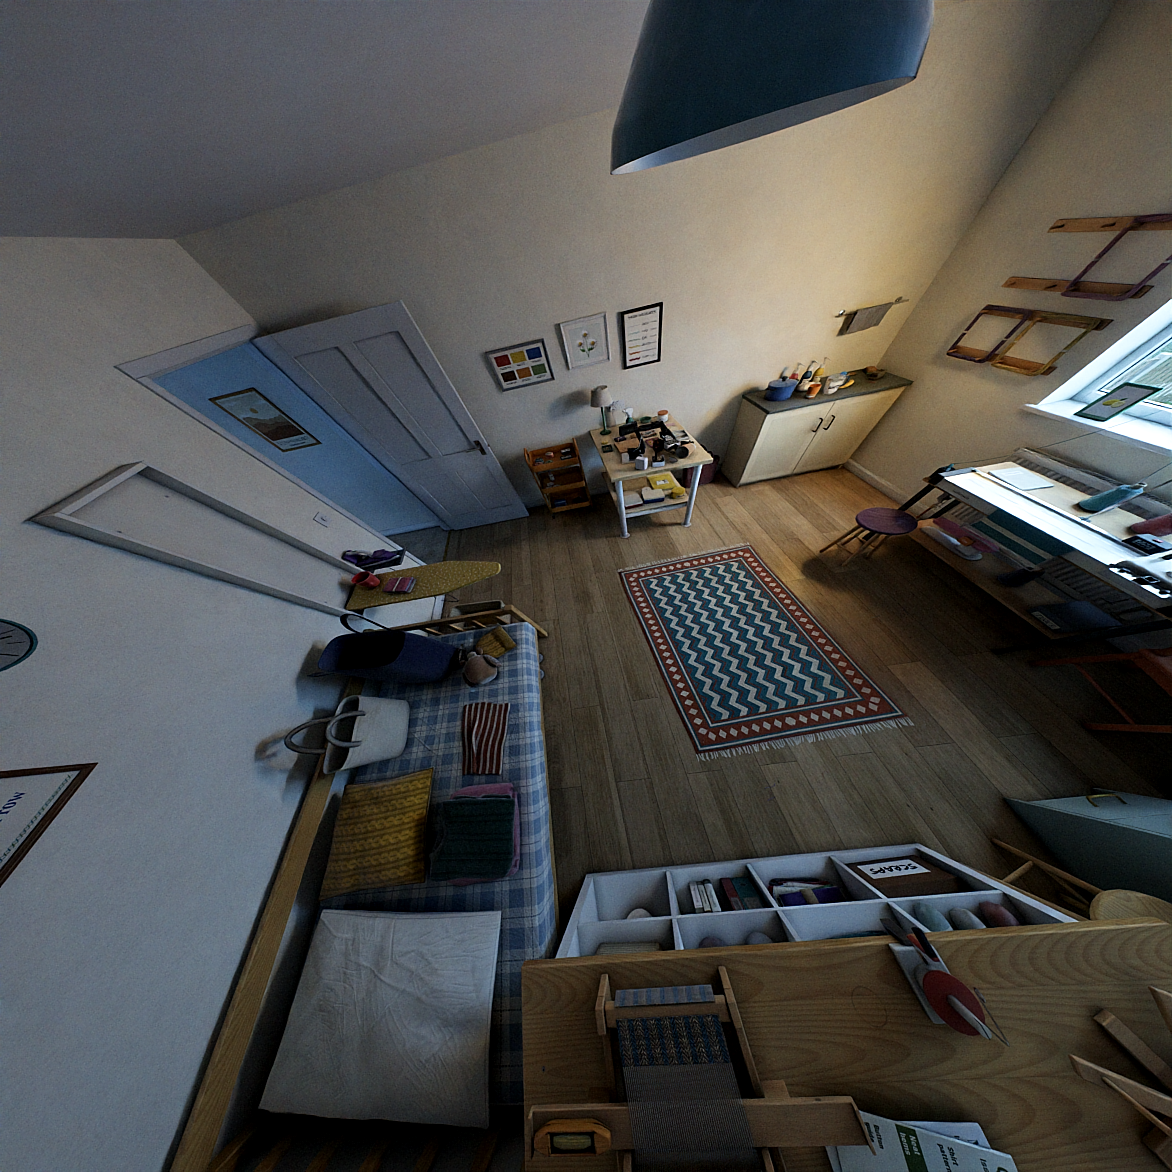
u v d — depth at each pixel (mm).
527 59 717
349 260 1471
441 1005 841
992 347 1680
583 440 2582
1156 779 1242
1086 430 1458
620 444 2216
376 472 2620
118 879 771
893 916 923
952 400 1915
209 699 1029
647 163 439
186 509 1108
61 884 701
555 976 733
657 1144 534
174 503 1081
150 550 954
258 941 941
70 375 939
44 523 808
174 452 1132
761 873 1243
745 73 262
